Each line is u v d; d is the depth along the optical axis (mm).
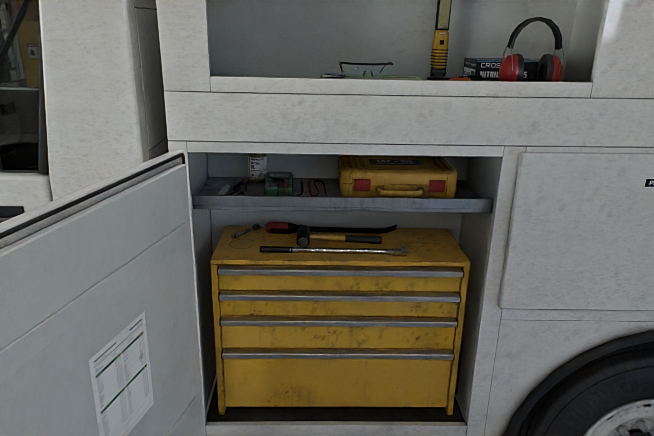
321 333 1737
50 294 950
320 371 1786
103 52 1381
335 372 1789
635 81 1418
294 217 1908
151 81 1558
